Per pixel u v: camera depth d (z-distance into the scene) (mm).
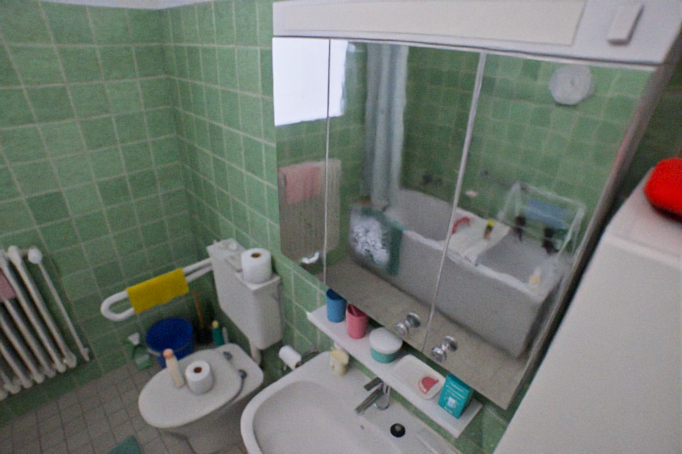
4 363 1625
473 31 450
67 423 1824
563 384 346
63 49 1385
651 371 281
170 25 1510
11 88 1325
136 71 1606
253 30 1068
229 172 1505
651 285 263
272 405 1162
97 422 1842
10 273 1443
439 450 966
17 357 1656
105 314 1559
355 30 592
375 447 1080
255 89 1163
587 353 318
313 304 1332
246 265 1362
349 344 1028
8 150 1389
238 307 1562
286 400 1202
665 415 284
